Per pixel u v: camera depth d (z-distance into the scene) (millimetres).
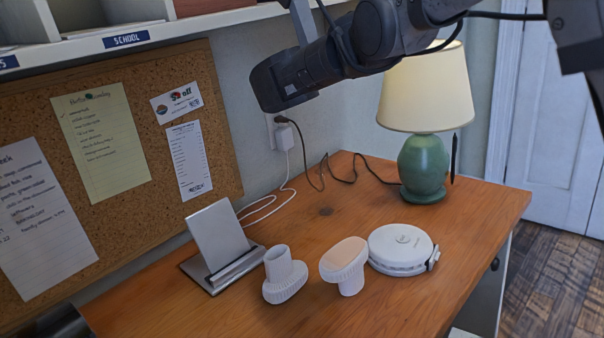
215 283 712
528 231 1909
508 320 1460
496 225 788
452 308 615
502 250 976
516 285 1609
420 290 657
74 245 688
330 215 905
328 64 482
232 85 885
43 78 600
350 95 1229
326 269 611
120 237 749
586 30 201
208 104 828
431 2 320
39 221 638
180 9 556
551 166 1796
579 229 1816
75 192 670
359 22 392
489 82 1817
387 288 672
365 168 1101
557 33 217
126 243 761
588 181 1705
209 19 543
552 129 1728
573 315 1442
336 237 824
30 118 598
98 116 669
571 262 1689
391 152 1513
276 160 1047
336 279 611
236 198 949
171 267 808
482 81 1837
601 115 248
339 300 661
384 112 809
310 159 1154
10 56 389
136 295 743
